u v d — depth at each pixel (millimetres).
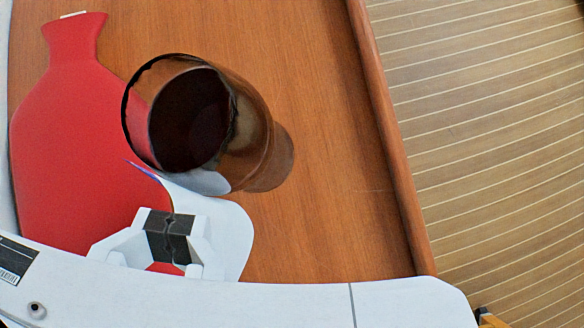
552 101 1349
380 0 1488
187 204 165
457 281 1088
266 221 357
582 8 1507
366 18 412
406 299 101
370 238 354
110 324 72
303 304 97
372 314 95
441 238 1153
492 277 1090
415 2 1490
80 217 290
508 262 1111
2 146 348
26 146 313
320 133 396
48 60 408
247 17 444
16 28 421
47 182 299
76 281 83
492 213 1187
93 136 326
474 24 1463
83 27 388
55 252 92
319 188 374
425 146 1281
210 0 450
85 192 301
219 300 94
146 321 78
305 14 448
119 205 303
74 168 309
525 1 1509
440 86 1366
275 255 343
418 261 318
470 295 1064
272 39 435
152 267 286
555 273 1083
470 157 1267
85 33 387
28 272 77
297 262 341
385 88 384
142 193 316
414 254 325
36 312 62
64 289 78
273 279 332
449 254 1129
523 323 1006
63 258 91
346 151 390
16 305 62
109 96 349
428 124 1311
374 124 402
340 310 96
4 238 86
